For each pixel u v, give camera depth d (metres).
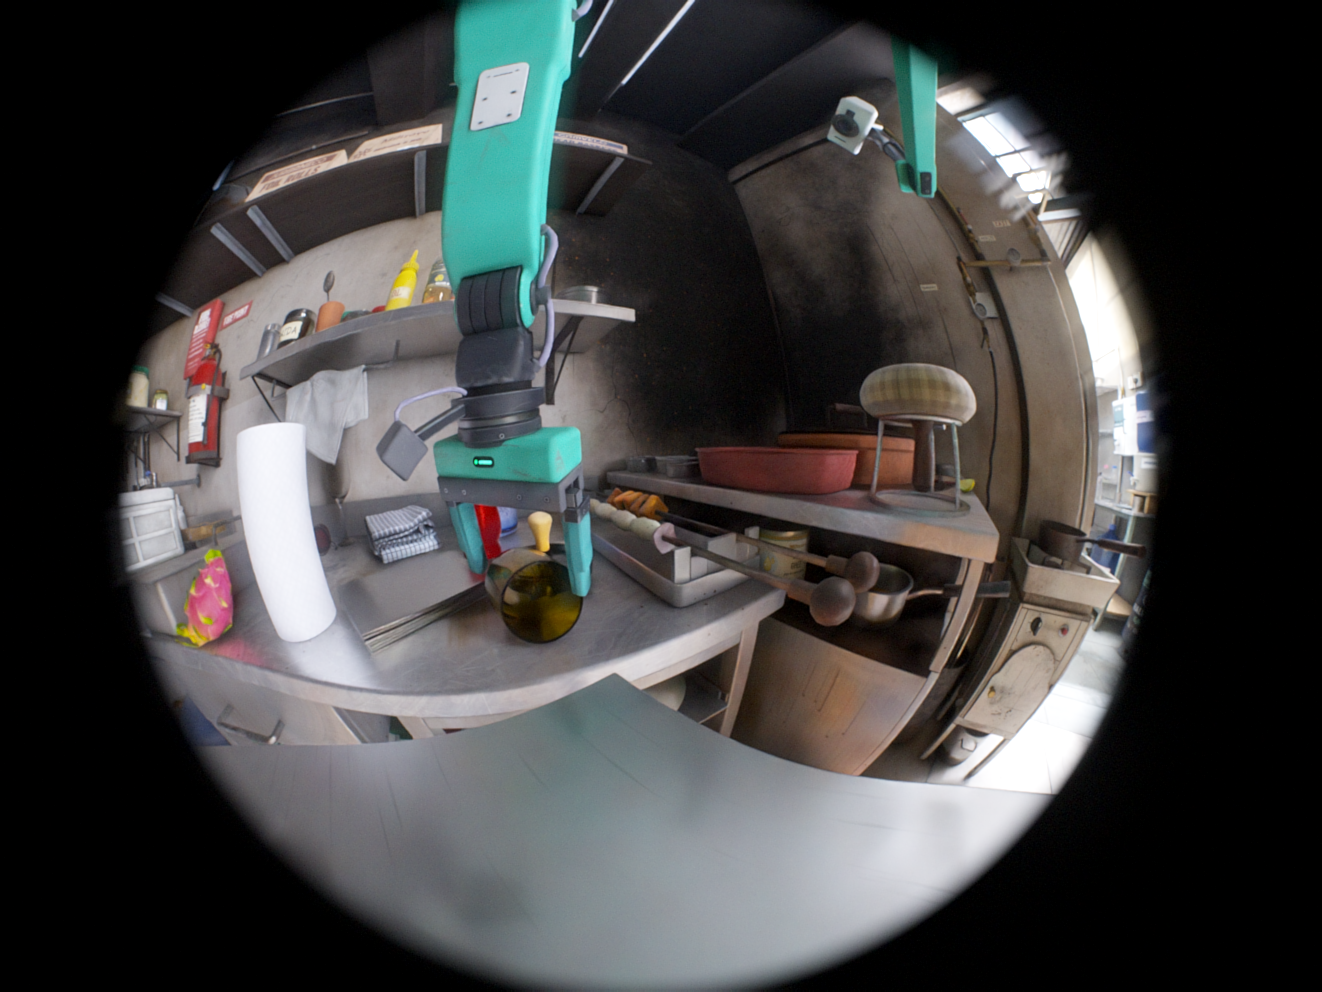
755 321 1.139
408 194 0.272
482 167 0.066
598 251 0.762
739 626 0.287
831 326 0.946
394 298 0.314
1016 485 0.264
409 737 0.343
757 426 1.174
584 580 0.227
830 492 0.354
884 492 0.326
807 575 0.489
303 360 0.243
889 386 0.217
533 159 0.074
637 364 0.880
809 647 0.324
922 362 0.607
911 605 0.286
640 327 0.871
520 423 0.179
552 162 0.395
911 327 0.599
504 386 0.169
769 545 0.301
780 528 0.455
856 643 0.261
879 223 0.469
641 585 0.359
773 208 0.925
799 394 1.182
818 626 0.325
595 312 0.496
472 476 0.190
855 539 0.408
